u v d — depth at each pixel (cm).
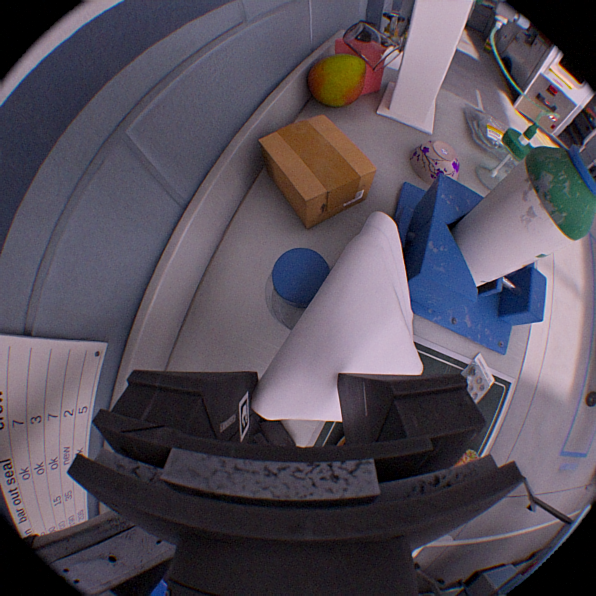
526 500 83.0
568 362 101.3
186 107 19.4
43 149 8.1
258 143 32.4
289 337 13.1
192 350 33.3
